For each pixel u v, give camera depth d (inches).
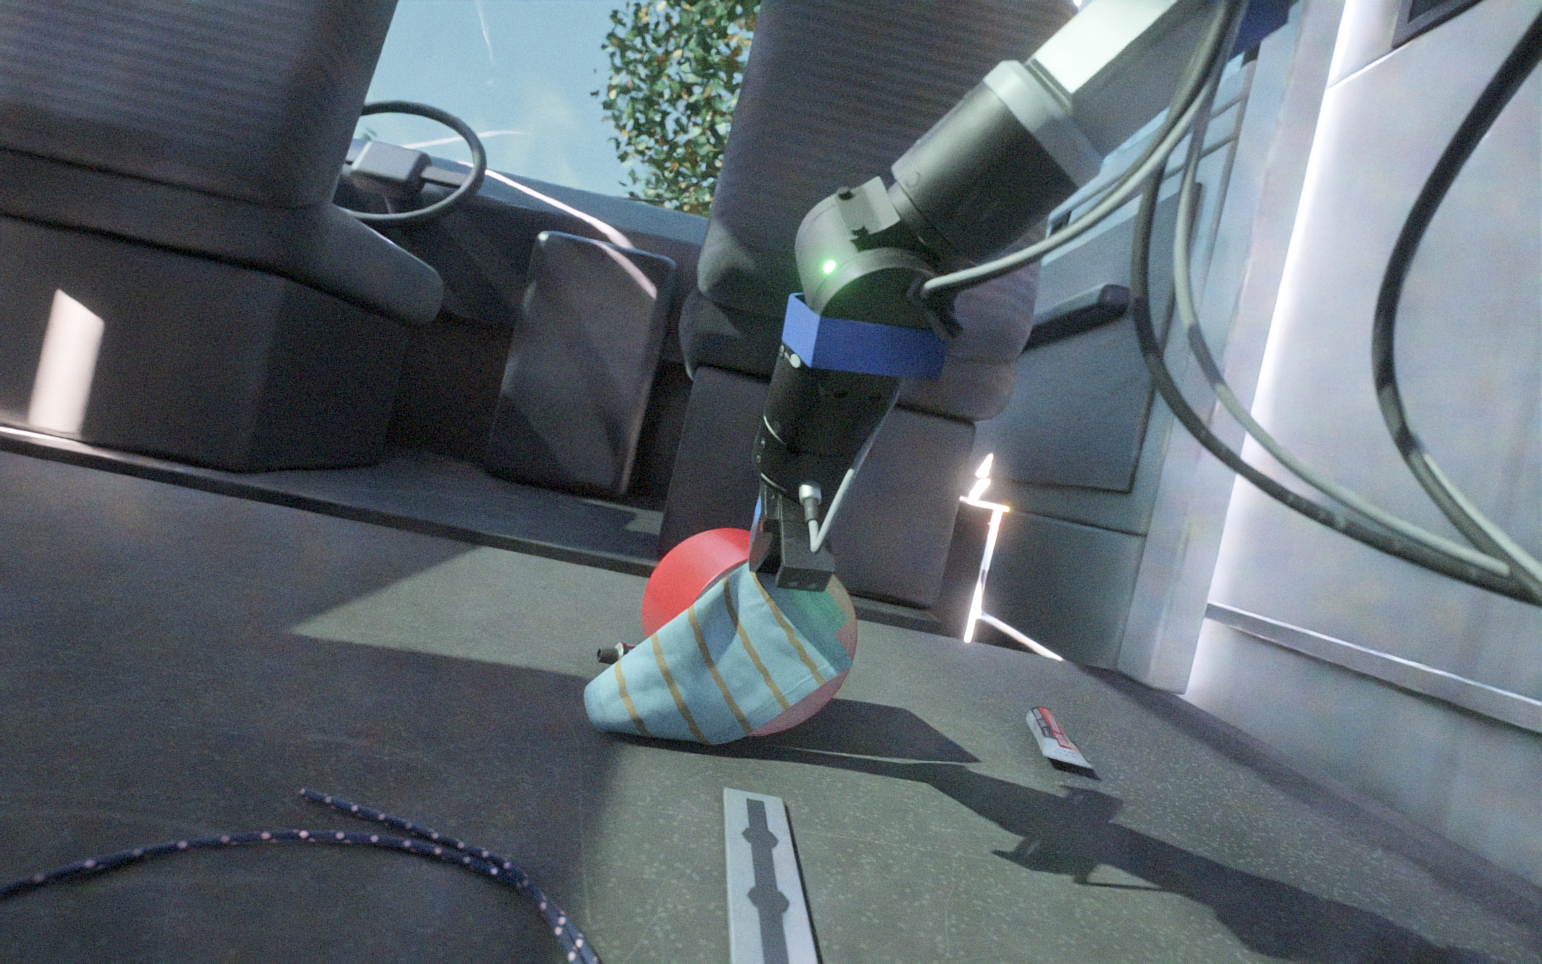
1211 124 43.38
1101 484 45.40
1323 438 33.78
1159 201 46.32
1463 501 8.98
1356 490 31.47
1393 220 32.72
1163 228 45.07
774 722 20.34
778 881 13.14
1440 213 30.53
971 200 10.99
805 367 13.50
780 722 20.41
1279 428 36.54
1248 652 35.26
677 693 18.09
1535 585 8.03
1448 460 27.86
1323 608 31.75
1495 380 26.83
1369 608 29.66
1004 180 10.76
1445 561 8.43
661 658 18.21
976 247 11.49
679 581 20.71
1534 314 26.03
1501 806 23.64
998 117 10.55
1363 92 36.12
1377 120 34.88
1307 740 31.06
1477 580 8.30
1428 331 29.86
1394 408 9.79
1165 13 9.50
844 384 12.94
